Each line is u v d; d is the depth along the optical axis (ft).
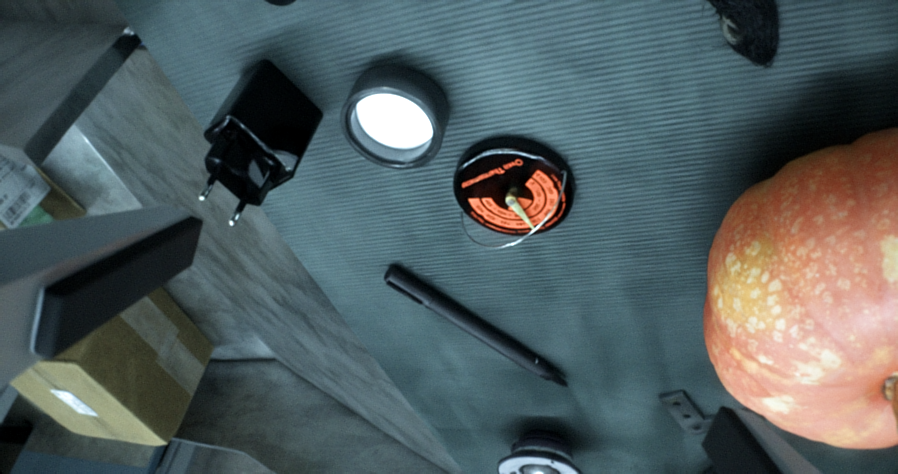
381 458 2.585
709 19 0.903
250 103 1.051
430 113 1.050
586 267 1.332
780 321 0.894
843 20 0.854
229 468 9.554
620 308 1.404
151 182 2.024
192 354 3.025
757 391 1.001
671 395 1.591
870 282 0.813
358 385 2.244
